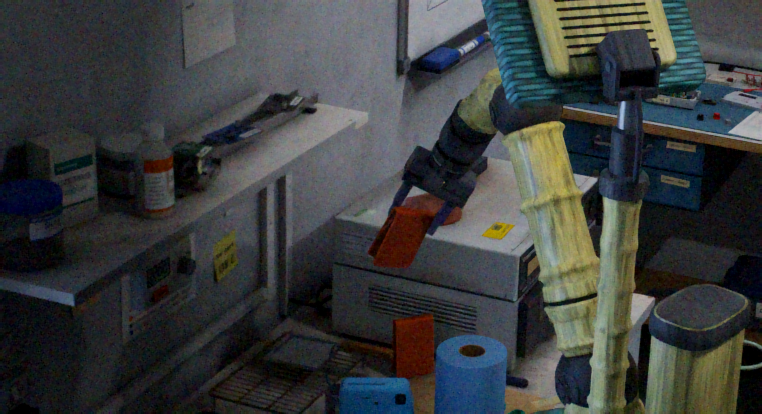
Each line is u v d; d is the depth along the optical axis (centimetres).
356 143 323.8
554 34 181.3
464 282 285.0
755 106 412.3
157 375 263.5
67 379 241.9
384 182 306.8
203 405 271.0
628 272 187.8
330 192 316.5
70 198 220.2
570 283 212.1
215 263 278.0
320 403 274.7
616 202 184.1
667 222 474.2
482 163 314.8
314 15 296.8
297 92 277.5
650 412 203.8
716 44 451.3
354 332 296.1
